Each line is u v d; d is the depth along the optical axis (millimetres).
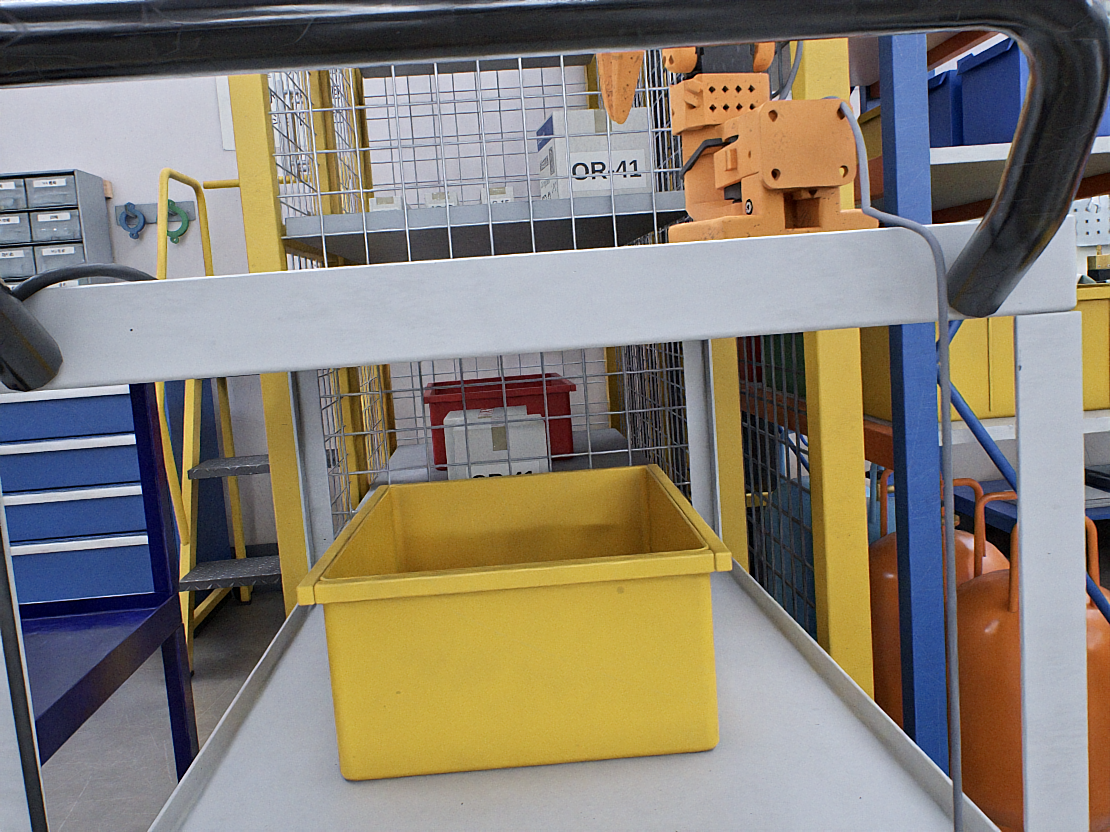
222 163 3173
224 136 3161
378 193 3214
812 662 894
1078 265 3391
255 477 3288
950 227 442
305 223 1276
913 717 1183
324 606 717
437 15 310
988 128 1254
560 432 2022
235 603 3218
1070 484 458
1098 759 1274
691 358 1245
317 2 307
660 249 434
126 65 310
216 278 424
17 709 429
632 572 704
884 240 440
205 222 3058
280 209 1280
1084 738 473
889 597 1574
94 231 3013
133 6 304
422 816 674
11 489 2770
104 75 313
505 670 722
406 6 308
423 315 431
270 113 1251
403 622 716
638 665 725
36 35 302
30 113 3119
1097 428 1196
